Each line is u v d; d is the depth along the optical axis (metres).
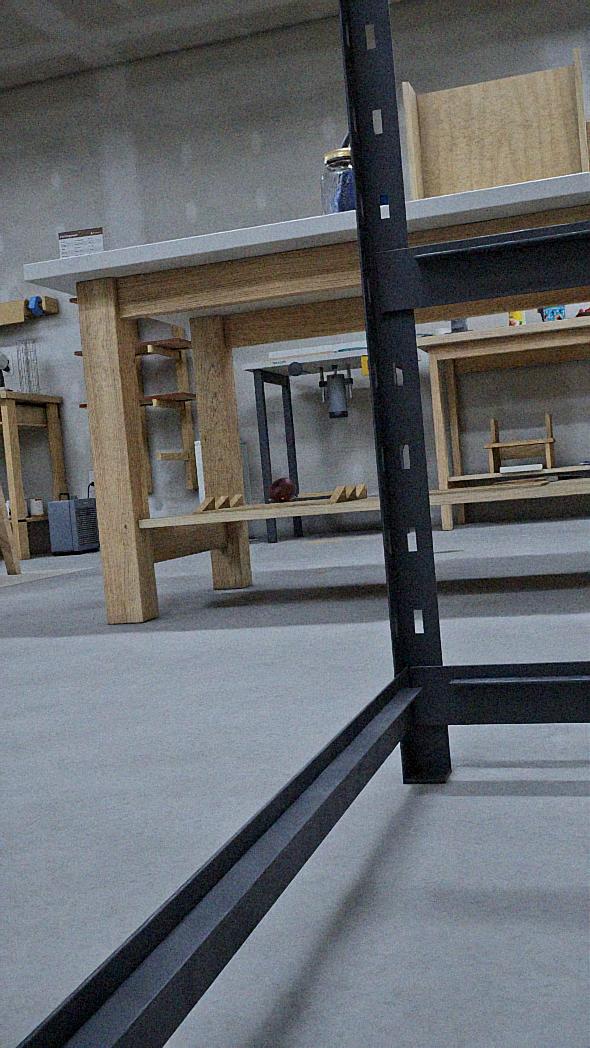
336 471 5.739
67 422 6.196
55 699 1.527
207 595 2.870
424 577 0.979
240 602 2.620
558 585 2.396
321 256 2.212
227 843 0.536
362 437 5.685
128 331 2.397
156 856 0.824
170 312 2.338
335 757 0.732
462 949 0.618
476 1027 0.531
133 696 1.498
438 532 4.913
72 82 6.054
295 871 0.633
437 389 4.971
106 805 0.973
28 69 5.933
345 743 0.759
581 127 2.140
